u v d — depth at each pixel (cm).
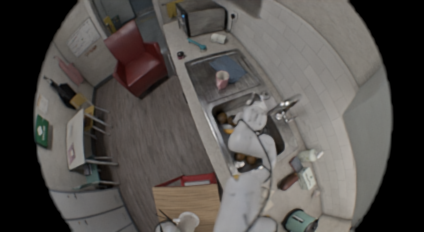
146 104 177.1
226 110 89.7
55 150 49.8
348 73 24.6
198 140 160.7
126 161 148.1
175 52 92.5
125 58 148.7
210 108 75.7
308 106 57.0
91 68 141.8
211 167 149.8
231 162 65.7
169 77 192.8
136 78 138.5
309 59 43.5
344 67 25.5
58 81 64.3
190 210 60.7
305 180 53.0
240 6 66.9
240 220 16.8
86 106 149.1
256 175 24.8
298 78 56.9
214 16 84.5
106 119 168.8
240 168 79.5
